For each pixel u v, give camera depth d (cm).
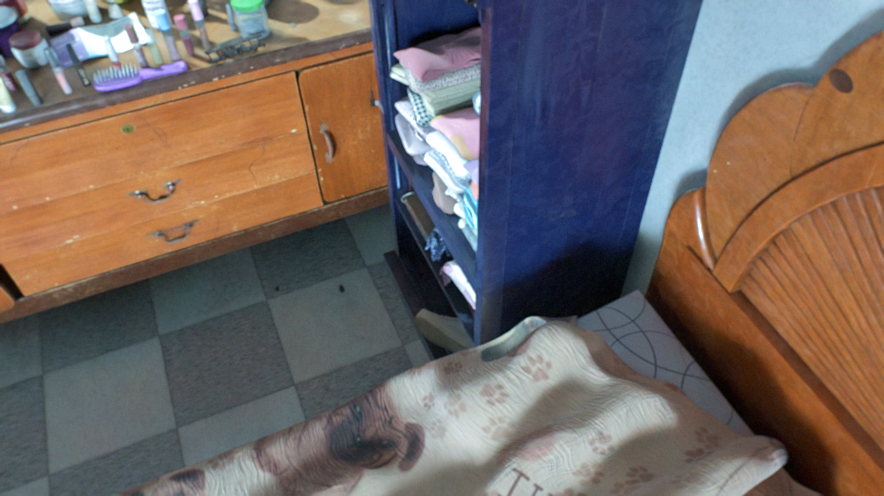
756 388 118.7
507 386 111.9
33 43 145.9
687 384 116.2
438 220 148.7
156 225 174.0
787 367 109.5
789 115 94.7
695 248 122.5
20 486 165.4
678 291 131.9
